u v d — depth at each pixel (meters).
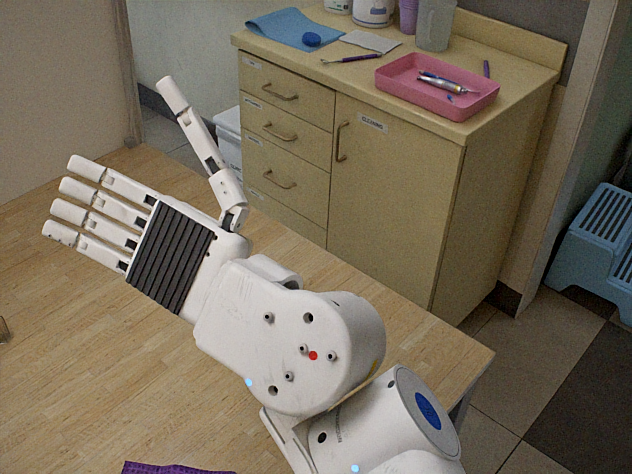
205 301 0.464
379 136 1.429
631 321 1.988
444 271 1.547
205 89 2.619
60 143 1.142
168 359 0.852
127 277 0.501
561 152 1.630
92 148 1.204
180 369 0.839
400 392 0.402
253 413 0.791
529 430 1.692
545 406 1.756
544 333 1.973
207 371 0.839
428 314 0.935
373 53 1.538
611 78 1.806
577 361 1.886
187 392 0.811
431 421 0.414
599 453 1.635
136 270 0.499
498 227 1.726
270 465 0.735
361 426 0.404
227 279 0.421
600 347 1.932
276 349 0.405
